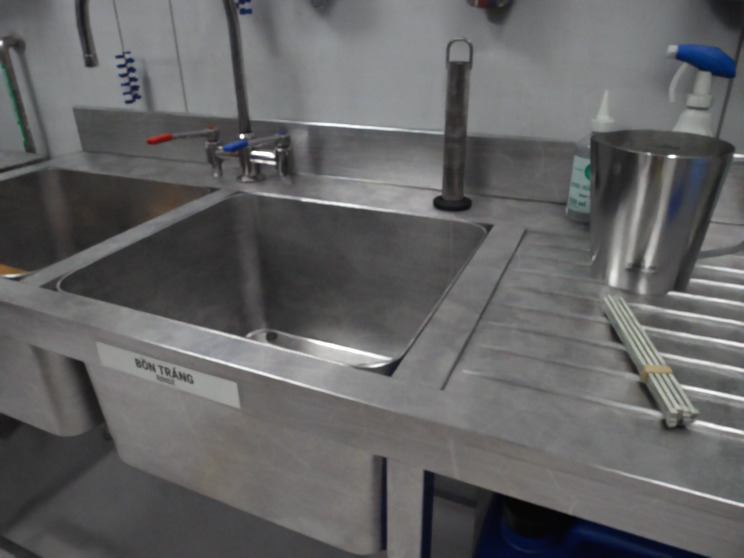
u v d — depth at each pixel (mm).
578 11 854
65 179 1271
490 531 692
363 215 981
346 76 1055
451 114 894
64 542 1412
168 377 608
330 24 1026
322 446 627
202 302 1021
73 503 1525
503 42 917
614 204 661
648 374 511
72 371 855
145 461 815
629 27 835
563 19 867
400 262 986
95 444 1732
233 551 1383
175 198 1151
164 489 1566
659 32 822
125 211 1228
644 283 675
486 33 922
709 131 764
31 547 1400
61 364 839
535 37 894
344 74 1055
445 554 1365
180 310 970
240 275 1112
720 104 827
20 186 1223
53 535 1432
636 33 834
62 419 883
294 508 707
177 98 1242
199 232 987
